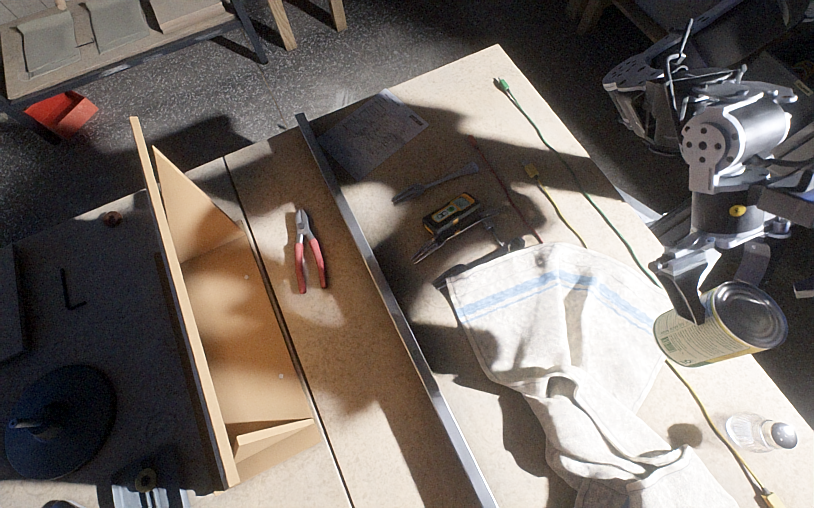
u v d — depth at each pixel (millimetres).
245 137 1817
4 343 660
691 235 379
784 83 1390
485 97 832
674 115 367
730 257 1497
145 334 677
